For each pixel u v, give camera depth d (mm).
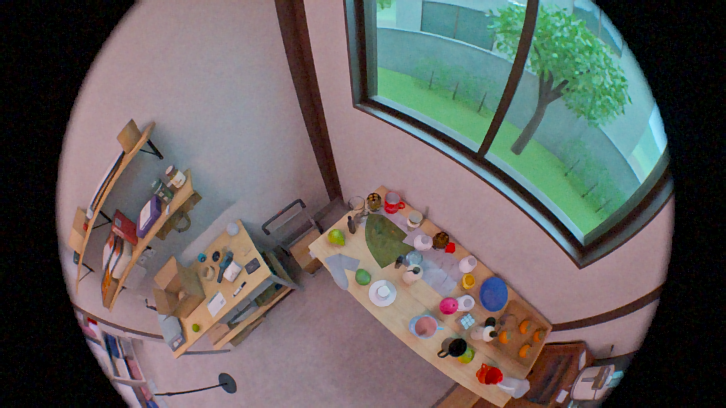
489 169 571
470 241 819
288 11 516
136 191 451
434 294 775
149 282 655
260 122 877
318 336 1339
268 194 1245
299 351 1258
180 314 684
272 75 741
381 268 854
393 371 1156
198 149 678
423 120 672
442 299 759
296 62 774
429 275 821
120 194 360
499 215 593
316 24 553
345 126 988
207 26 320
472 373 542
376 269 855
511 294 721
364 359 1228
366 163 1093
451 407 739
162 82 332
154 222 504
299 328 1373
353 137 1007
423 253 880
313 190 1600
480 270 811
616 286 180
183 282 692
